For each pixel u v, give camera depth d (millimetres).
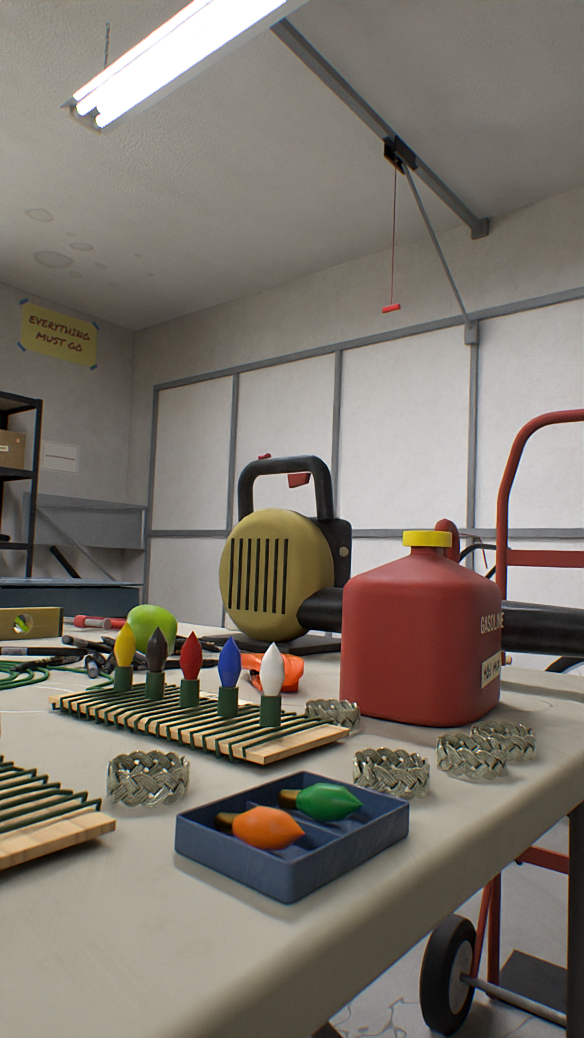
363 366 3512
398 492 3316
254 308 4116
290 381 3840
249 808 357
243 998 221
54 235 3493
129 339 4876
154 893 280
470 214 3020
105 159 2807
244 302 4178
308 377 3754
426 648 593
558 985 1394
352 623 635
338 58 2197
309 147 2671
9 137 2685
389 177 2854
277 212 3175
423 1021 1273
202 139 2648
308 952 248
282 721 531
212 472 4213
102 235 3472
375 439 3428
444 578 612
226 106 2451
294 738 494
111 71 1932
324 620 998
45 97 2442
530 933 1601
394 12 2007
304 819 363
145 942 244
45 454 4345
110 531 4391
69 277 4013
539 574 2834
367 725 593
